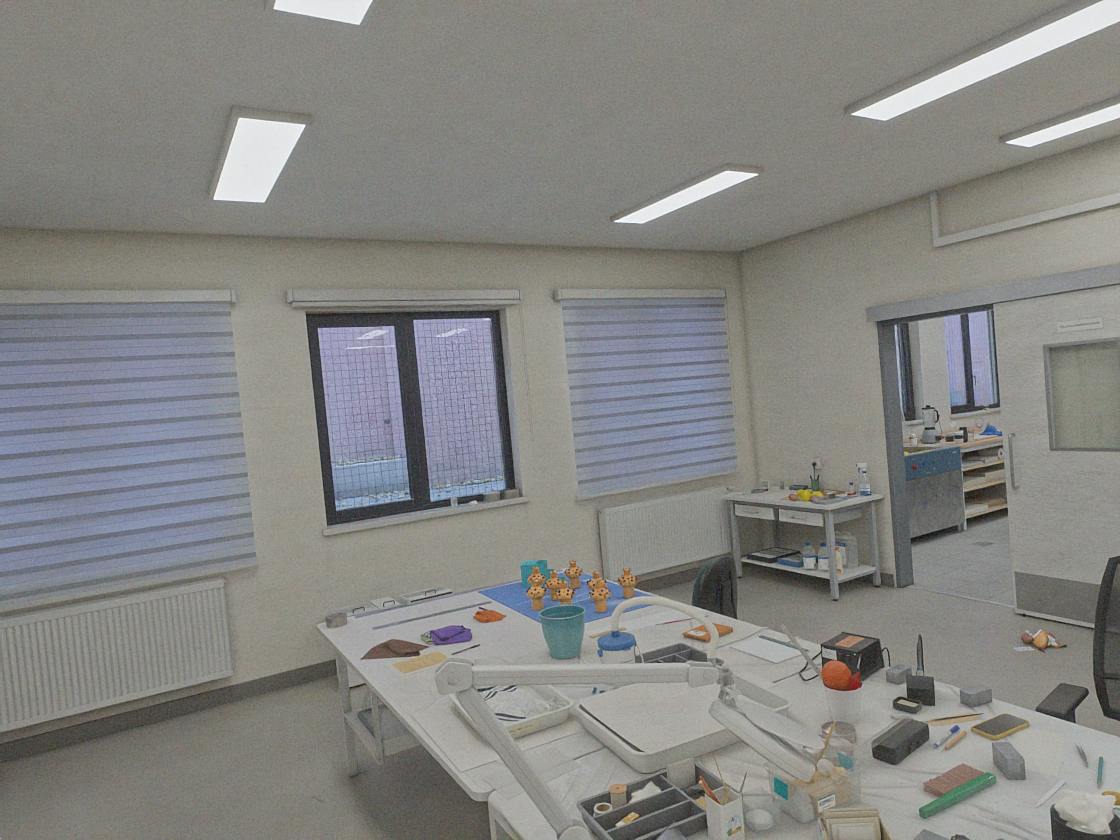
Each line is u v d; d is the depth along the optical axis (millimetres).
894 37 2776
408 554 5320
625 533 6147
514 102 3060
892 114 3510
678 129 3554
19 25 2180
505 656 2894
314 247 5023
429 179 3977
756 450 7066
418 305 5343
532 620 3342
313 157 3488
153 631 4389
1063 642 4442
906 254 5529
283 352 4908
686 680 1537
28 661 4075
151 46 2364
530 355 5860
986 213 4994
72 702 4179
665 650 2699
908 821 1610
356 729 3356
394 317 5408
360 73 2679
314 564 4985
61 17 2158
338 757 3789
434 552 5421
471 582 5566
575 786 1875
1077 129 4008
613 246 6223
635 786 1784
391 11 2285
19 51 2323
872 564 5922
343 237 5079
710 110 3346
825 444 6349
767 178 4556
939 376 8628
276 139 3135
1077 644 4392
